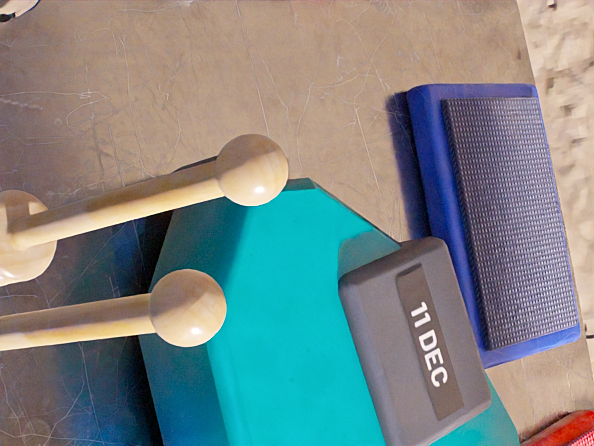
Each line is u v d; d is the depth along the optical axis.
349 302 0.309
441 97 0.398
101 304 0.206
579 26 0.464
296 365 0.298
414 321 0.320
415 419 0.317
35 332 0.220
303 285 0.302
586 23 0.461
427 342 0.322
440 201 0.395
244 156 0.201
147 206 0.224
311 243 0.306
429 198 0.398
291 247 0.301
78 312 0.210
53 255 0.269
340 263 0.311
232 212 0.295
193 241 0.303
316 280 0.305
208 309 0.188
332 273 0.309
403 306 0.319
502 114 0.417
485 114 0.410
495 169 0.410
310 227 0.306
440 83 0.402
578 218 0.479
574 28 0.466
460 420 0.329
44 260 0.266
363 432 0.309
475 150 0.403
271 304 0.295
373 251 0.319
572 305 0.432
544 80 0.479
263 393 0.290
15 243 0.260
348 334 0.310
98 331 0.207
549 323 0.420
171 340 0.190
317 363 0.302
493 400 0.344
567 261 0.433
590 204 0.474
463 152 0.398
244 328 0.288
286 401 0.294
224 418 0.286
